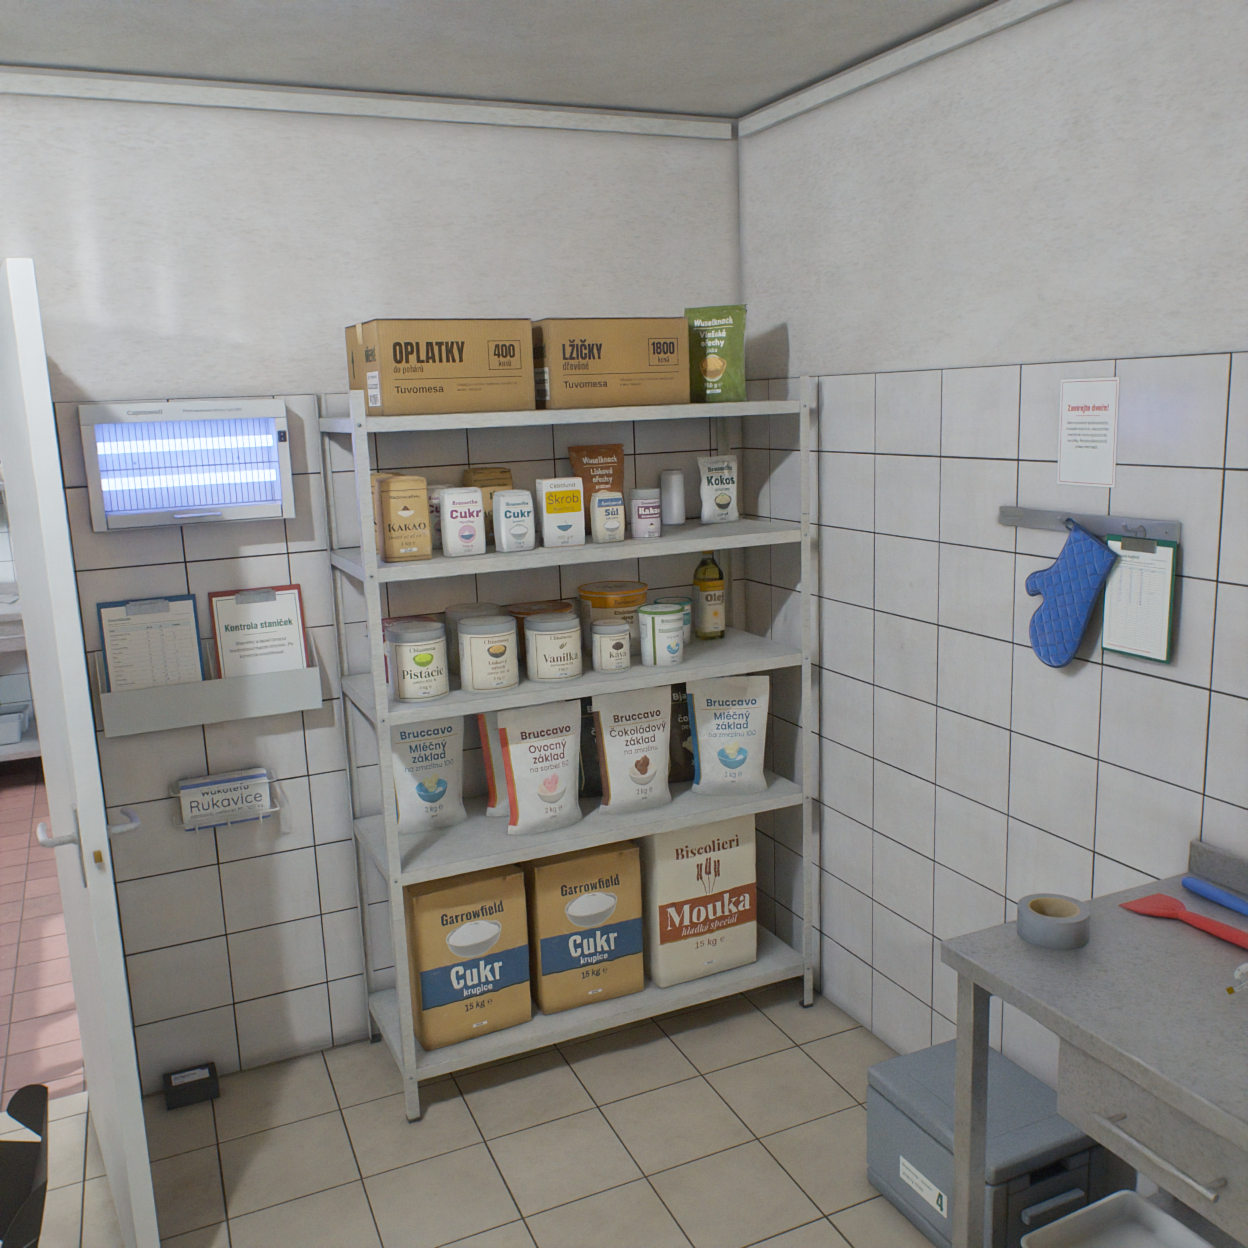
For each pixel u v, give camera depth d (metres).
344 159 2.920
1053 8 2.274
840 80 2.863
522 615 3.124
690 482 3.466
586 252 3.223
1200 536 2.104
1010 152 2.420
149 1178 2.196
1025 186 2.394
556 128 3.119
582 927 3.130
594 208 3.213
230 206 2.828
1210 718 2.128
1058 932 1.898
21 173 2.636
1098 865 2.415
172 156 2.758
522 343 2.806
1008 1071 2.542
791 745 3.460
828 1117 2.879
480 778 3.335
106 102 2.683
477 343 2.757
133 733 2.848
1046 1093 2.458
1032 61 2.340
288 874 3.145
